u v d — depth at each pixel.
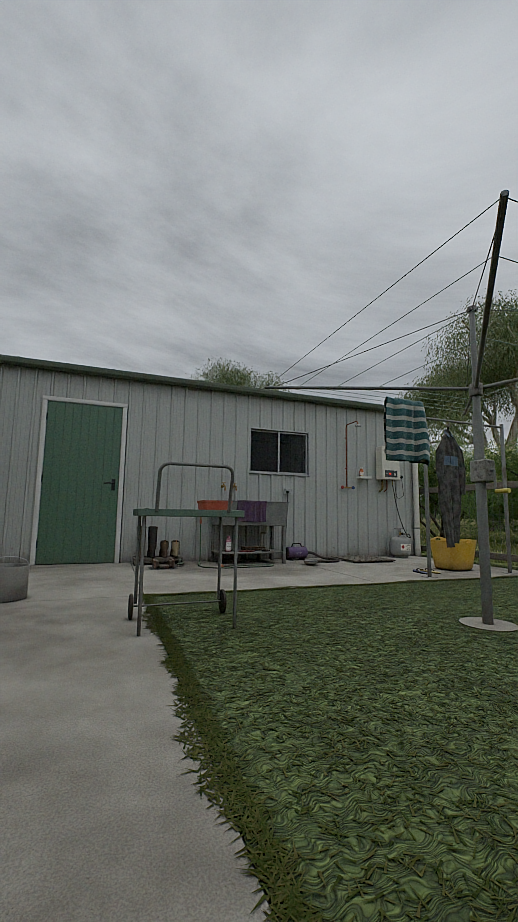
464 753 1.090
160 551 5.145
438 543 4.987
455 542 4.460
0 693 1.405
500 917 0.642
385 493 6.729
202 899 0.664
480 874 0.719
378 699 1.405
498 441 22.210
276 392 6.068
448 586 3.766
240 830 0.809
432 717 1.284
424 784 0.960
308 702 1.374
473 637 2.158
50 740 1.120
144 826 0.817
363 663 1.749
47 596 3.039
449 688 1.505
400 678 1.592
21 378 5.028
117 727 1.193
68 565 4.845
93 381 5.319
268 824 0.821
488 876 0.712
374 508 6.618
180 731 1.170
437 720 1.265
